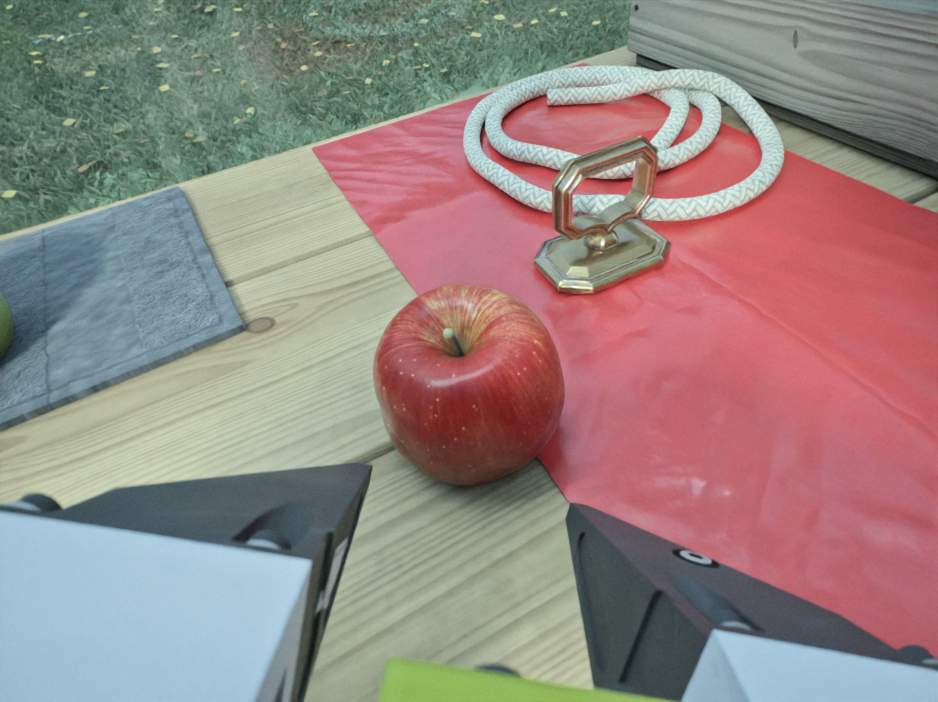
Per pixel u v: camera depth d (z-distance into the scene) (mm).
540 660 151
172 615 51
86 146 2303
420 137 394
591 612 106
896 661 72
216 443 217
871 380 203
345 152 389
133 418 231
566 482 188
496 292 182
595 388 215
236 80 2722
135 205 357
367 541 181
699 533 171
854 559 161
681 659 71
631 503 180
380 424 215
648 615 83
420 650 156
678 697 70
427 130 401
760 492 178
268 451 211
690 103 388
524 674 149
